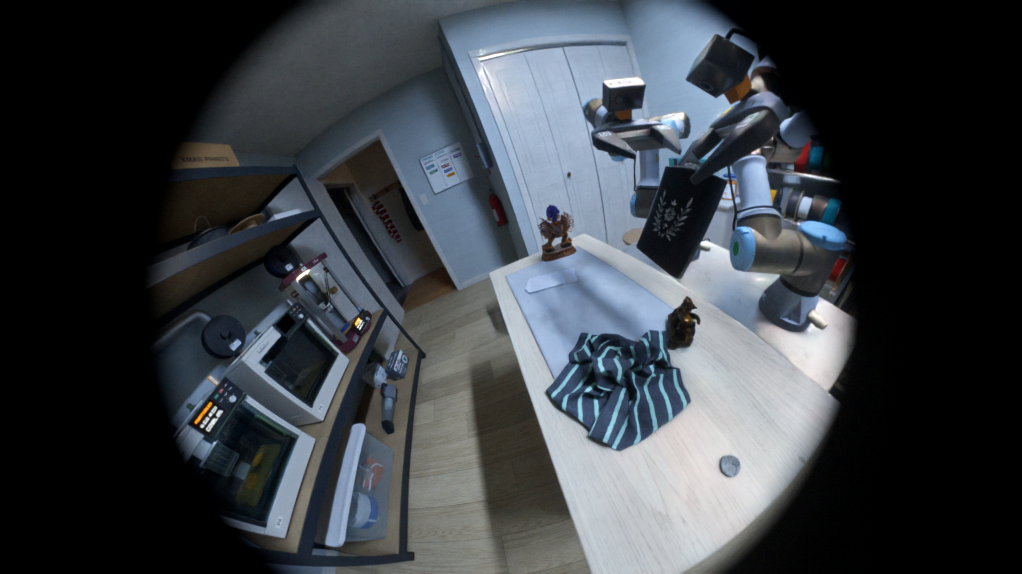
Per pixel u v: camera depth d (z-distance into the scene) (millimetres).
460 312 2155
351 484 563
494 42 848
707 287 381
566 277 578
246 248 598
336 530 389
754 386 167
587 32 830
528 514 617
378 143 2361
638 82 188
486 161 1459
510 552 495
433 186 1899
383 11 479
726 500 98
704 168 124
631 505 151
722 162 108
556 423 280
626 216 1764
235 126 521
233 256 537
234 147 642
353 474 603
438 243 2237
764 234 191
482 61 928
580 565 387
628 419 231
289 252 886
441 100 1469
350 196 2571
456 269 2445
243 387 463
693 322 256
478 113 1125
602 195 1615
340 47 575
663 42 668
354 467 630
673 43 618
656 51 763
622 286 462
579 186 1542
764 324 238
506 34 821
